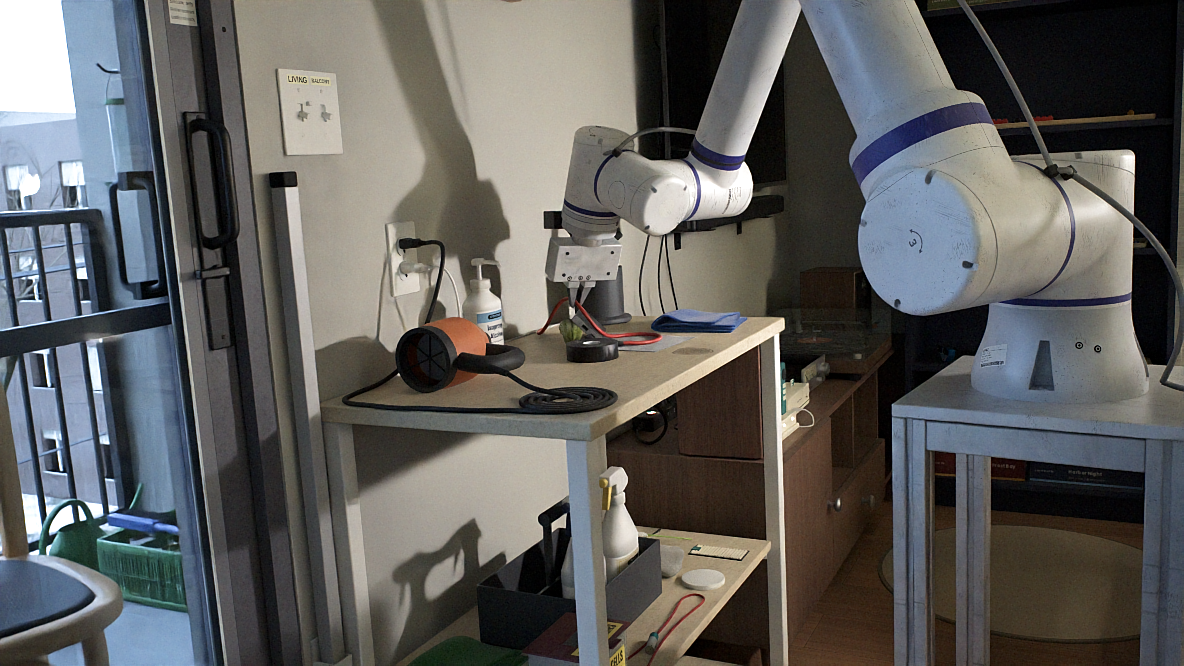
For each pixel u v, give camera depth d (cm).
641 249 245.1
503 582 170.6
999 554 280.1
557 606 157.3
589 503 126.5
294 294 136.2
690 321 187.2
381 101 156.6
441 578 173.5
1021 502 311.9
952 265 105.7
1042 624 237.9
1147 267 310.3
